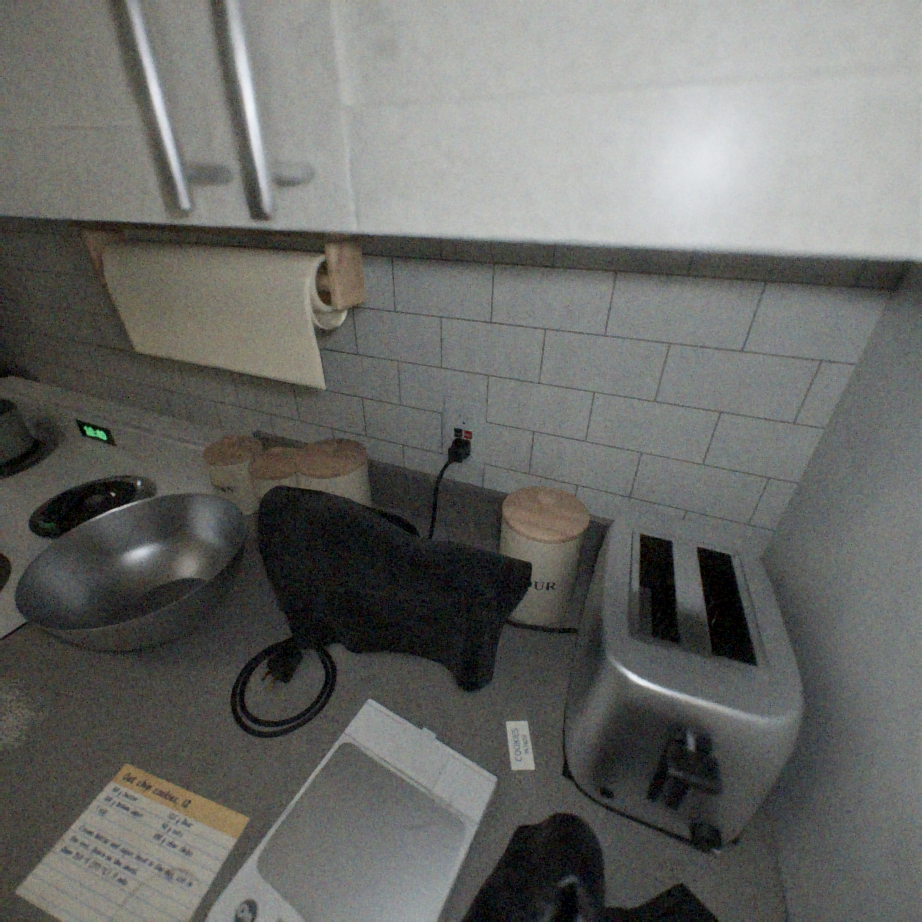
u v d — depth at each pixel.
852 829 0.312
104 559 0.617
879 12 0.159
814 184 0.180
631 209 0.209
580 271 0.521
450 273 0.585
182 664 0.545
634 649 0.356
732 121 0.181
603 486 0.641
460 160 0.229
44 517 0.784
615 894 0.369
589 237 0.221
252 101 0.217
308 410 0.813
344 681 0.529
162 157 0.249
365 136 0.242
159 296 0.481
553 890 0.309
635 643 0.361
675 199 0.201
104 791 0.428
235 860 0.385
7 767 0.446
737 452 0.545
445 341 0.635
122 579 0.625
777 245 0.194
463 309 0.601
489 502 0.721
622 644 0.360
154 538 0.660
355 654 0.560
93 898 0.363
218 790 0.430
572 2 0.190
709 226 0.200
